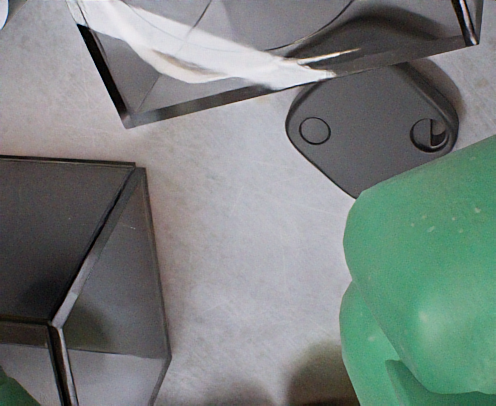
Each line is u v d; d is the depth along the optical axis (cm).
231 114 33.2
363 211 7.0
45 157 35.4
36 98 34.4
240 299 36.9
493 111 31.3
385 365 6.8
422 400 6.4
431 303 6.2
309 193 34.1
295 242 35.2
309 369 38.0
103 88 33.7
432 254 6.3
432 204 6.6
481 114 31.5
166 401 40.2
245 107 33.0
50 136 35.0
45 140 35.1
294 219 34.8
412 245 6.5
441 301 6.2
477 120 31.6
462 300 6.2
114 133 34.4
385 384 6.9
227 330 37.8
